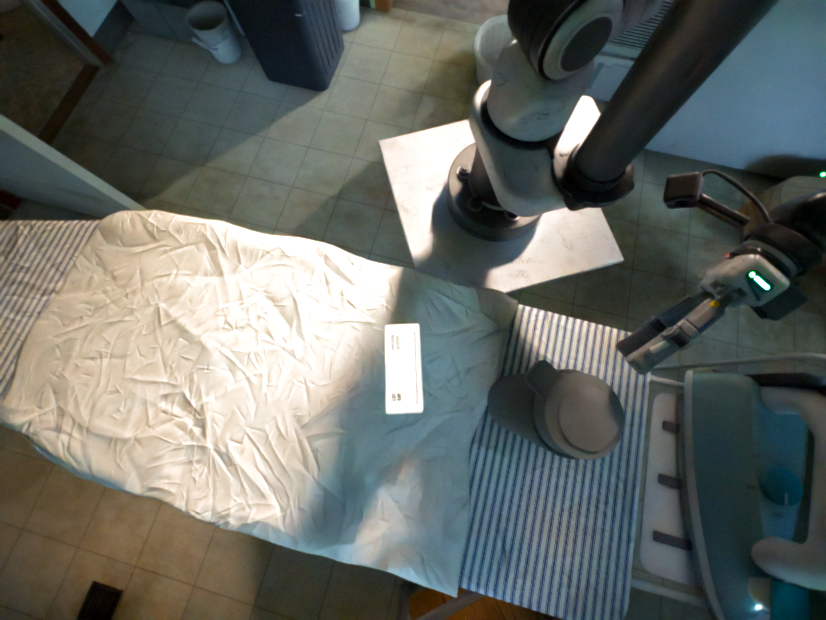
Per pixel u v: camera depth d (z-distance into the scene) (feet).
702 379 1.430
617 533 1.367
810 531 1.042
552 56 0.936
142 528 3.977
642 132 0.927
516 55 1.101
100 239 1.690
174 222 1.710
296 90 5.578
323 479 1.416
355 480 1.415
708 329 4.558
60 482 4.103
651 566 1.375
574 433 0.905
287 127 5.394
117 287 1.631
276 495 1.401
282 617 3.754
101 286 1.632
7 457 4.175
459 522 1.373
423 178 1.916
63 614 3.766
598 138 1.024
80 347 1.558
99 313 1.599
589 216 1.854
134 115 5.459
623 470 1.426
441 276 1.768
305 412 1.484
